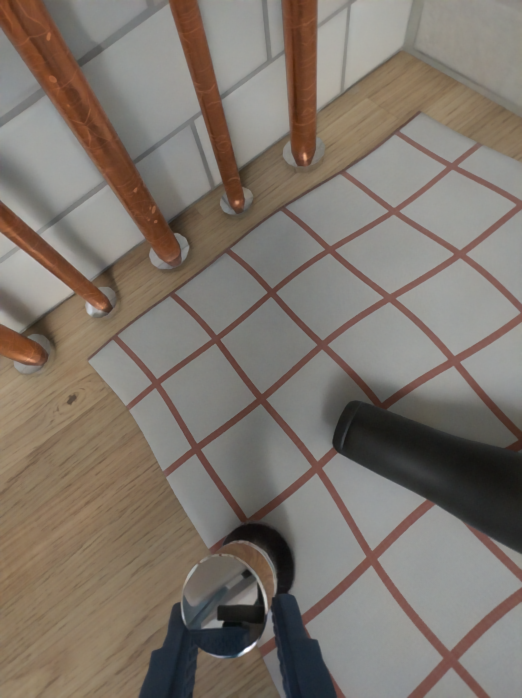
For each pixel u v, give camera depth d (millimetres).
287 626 156
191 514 276
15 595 286
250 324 315
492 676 213
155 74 257
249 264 334
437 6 332
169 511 282
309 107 302
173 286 345
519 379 259
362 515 253
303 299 312
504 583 225
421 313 287
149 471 295
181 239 351
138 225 301
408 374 275
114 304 343
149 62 249
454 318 281
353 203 331
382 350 285
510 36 301
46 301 352
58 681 261
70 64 190
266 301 319
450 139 330
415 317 287
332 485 262
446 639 223
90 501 297
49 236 303
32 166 256
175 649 148
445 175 320
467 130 331
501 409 255
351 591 240
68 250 323
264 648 240
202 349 317
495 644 217
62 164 266
